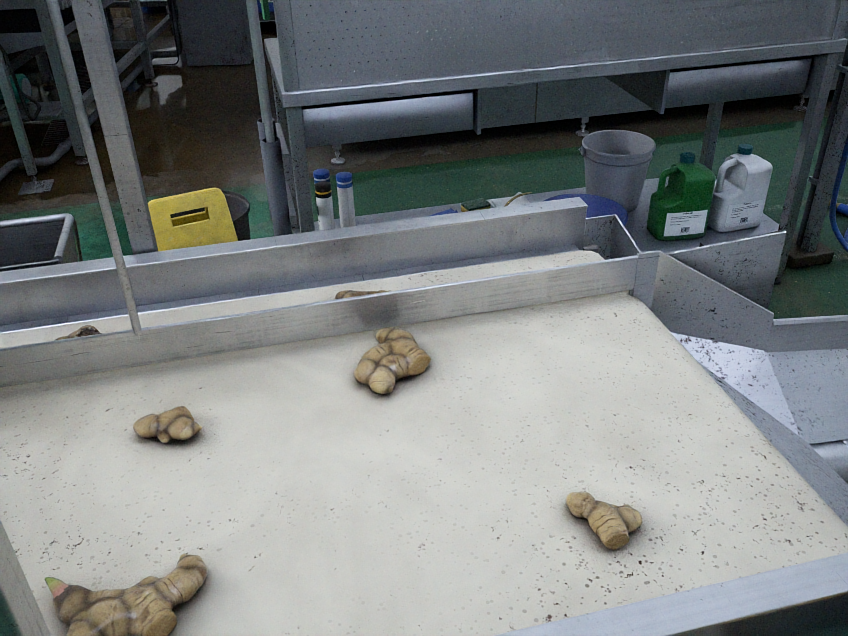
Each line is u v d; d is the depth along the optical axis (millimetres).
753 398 1073
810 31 2396
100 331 1032
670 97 2465
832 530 730
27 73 5411
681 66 2341
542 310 1049
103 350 933
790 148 3976
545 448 829
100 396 919
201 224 2212
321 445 840
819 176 2856
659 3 2250
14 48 3879
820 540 719
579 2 2194
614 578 690
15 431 871
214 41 5371
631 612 591
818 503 761
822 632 683
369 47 2110
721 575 690
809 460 978
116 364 947
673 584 683
